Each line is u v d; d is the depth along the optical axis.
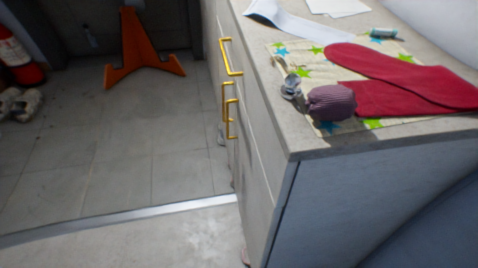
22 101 1.695
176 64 1.889
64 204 1.300
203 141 1.563
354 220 0.632
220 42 0.747
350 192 0.518
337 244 0.745
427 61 0.528
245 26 0.612
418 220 0.667
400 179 0.513
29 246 1.185
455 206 0.576
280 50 0.548
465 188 0.552
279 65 0.515
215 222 1.248
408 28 0.608
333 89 0.400
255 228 0.772
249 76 0.592
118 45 2.066
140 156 1.486
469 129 0.415
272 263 0.768
